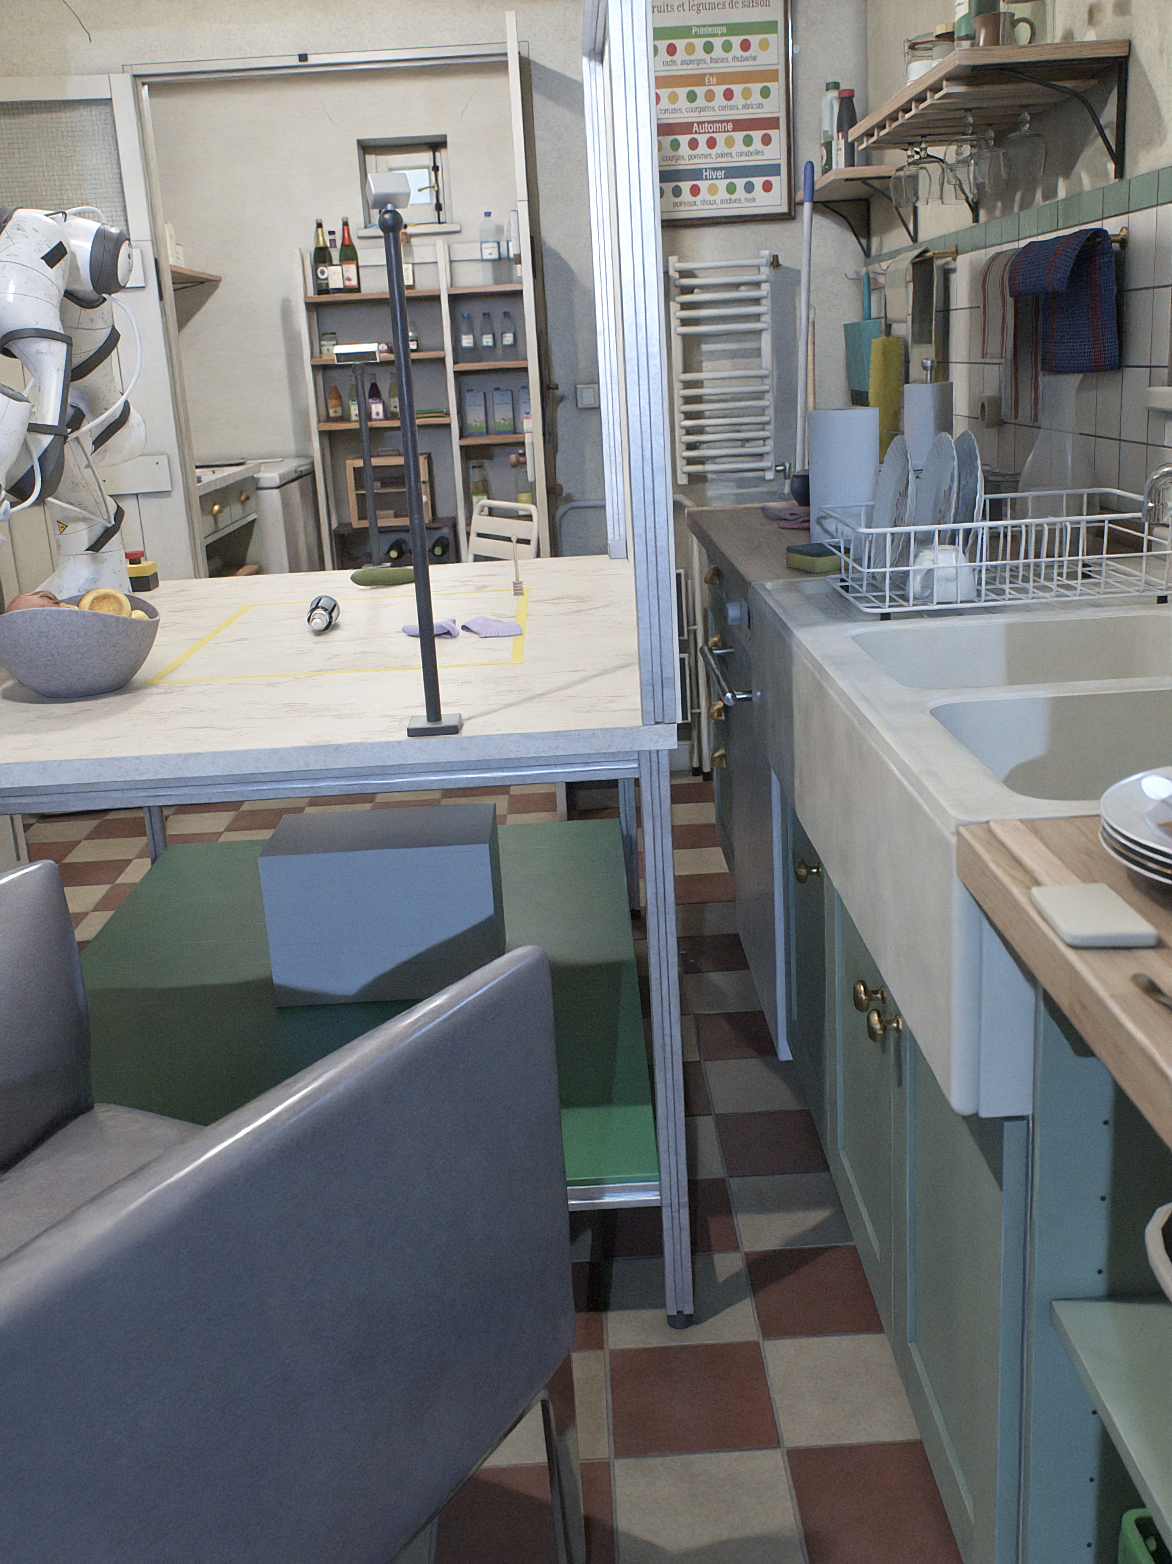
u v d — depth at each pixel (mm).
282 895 2437
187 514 4361
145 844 4184
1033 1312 1174
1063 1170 1139
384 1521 1212
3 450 2036
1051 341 2555
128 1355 954
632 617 2461
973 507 2022
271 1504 1083
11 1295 892
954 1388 1411
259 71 4074
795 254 4202
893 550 2077
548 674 2061
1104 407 2428
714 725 3366
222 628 2590
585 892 2934
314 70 4076
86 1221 966
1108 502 2437
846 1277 2070
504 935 2673
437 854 2421
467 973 2477
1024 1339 1205
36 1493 898
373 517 3163
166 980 2628
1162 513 1565
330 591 2945
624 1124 2046
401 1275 1198
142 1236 967
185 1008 2506
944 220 3368
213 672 2213
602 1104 2104
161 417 4242
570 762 1771
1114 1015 776
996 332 2699
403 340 1661
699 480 4365
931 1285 1485
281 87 6581
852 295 4235
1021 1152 1158
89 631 1999
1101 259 2308
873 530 1853
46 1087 1607
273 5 4005
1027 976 1115
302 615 2678
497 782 1776
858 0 4031
